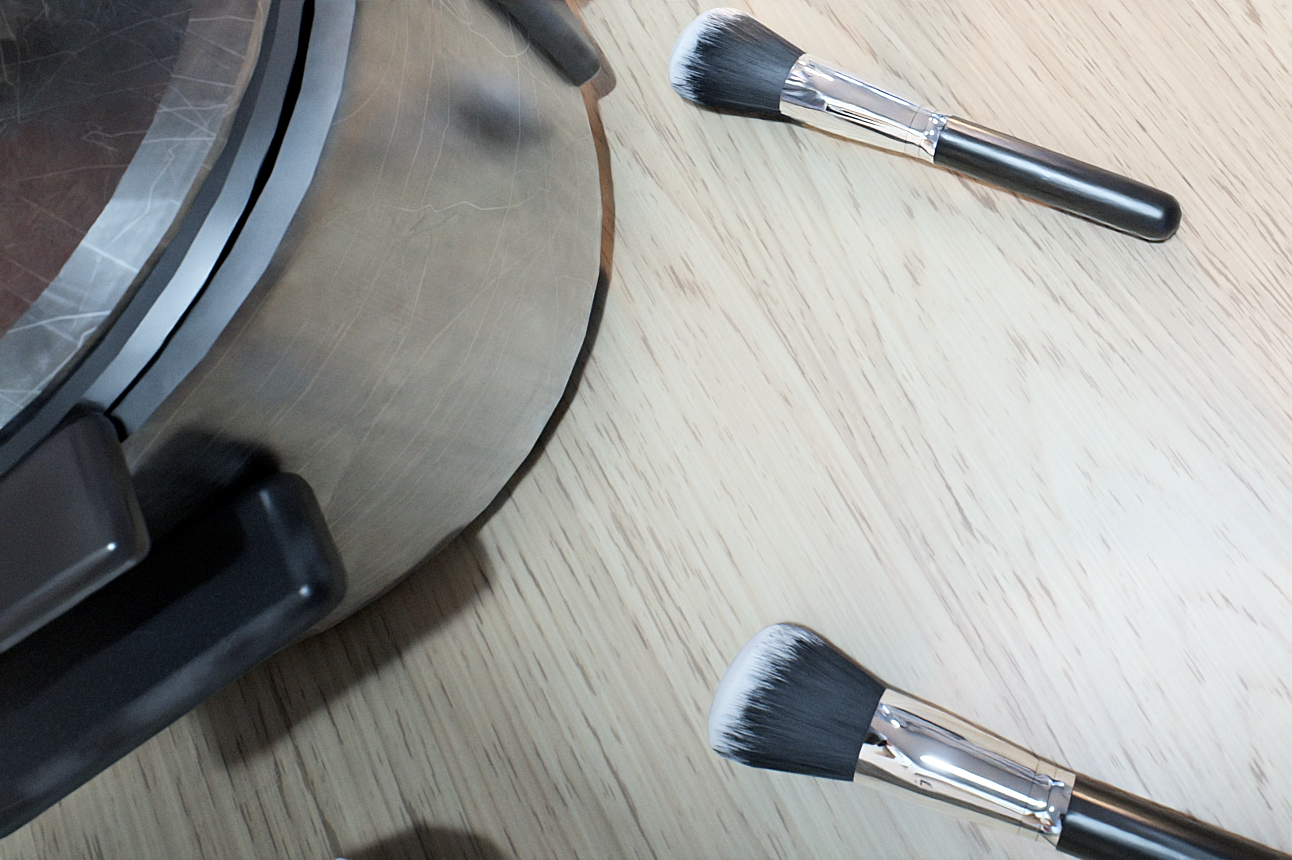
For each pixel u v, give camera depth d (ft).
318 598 0.850
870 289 1.351
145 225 0.786
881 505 1.249
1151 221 1.315
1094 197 1.326
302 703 1.197
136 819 1.160
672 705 1.178
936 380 1.302
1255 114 1.418
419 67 0.984
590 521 1.258
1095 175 1.336
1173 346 1.304
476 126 1.067
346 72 0.899
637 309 1.356
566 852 1.128
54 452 0.746
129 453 0.790
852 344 1.324
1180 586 1.199
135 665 0.830
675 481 1.271
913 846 1.115
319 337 0.888
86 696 0.823
